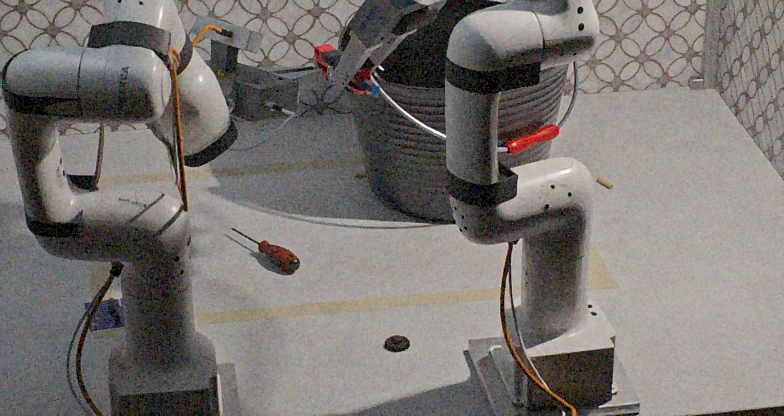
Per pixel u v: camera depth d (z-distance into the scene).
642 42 2.975
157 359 2.118
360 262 2.528
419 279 2.485
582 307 2.189
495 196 2.053
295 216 2.646
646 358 2.308
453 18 2.780
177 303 2.095
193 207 2.674
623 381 2.236
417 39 2.777
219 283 2.483
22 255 2.556
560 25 2.015
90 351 2.338
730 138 2.851
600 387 2.189
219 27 2.231
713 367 2.288
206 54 2.865
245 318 2.403
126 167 2.789
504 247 2.559
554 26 2.012
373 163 2.631
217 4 2.831
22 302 2.445
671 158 2.793
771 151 2.770
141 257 2.058
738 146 2.826
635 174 2.748
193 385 2.104
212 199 2.695
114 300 2.444
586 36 2.033
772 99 2.747
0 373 2.296
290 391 2.253
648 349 2.326
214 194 2.709
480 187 2.044
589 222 2.140
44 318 2.409
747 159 2.787
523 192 2.085
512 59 1.996
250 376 2.283
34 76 1.920
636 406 2.196
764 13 2.750
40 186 2.005
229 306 2.430
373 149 2.610
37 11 2.791
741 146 2.826
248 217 2.645
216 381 2.125
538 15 2.010
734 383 2.256
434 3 2.323
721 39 2.959
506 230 2.081
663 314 2.399
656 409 2.209
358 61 2.337
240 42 2.210
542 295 2.169
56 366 2.308
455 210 2.086
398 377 2.277
